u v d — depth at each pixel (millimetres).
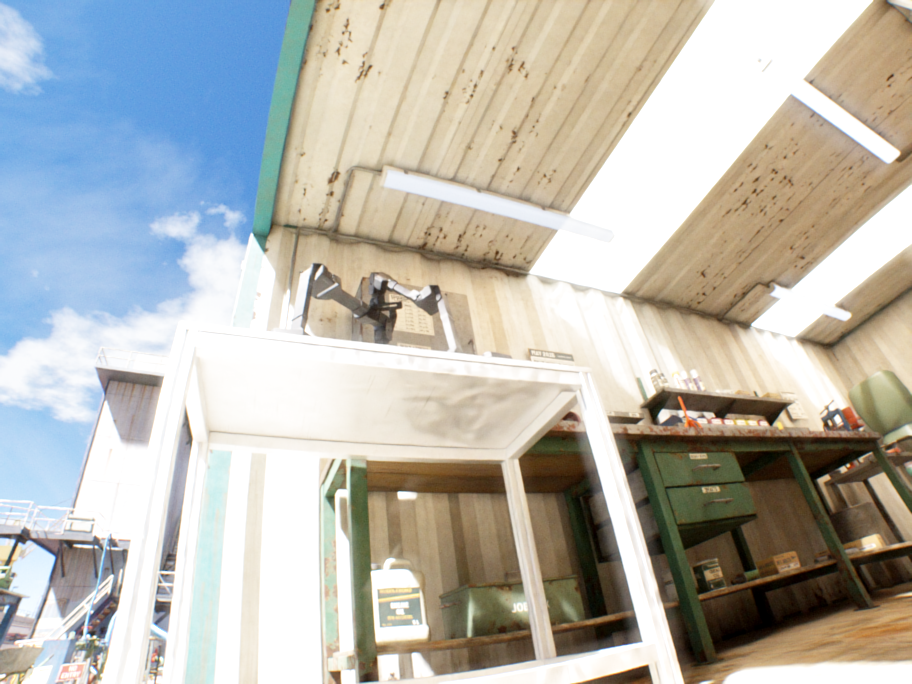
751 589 2245
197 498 1065
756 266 3482
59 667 7164
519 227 2917
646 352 3235
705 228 3088
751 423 2846
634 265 3350
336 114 2182
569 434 1691
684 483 1771
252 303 2266
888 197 3007
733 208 2987
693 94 2273
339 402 1139
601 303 3382
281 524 1730
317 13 1783
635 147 2544
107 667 506
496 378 1063
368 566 1174
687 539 1895
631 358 3181
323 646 1488
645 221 3017
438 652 1625
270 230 2609
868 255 3566
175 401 766
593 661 730
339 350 960
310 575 1624
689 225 3068
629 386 2943
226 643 1370
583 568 1988
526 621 1352
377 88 2119
